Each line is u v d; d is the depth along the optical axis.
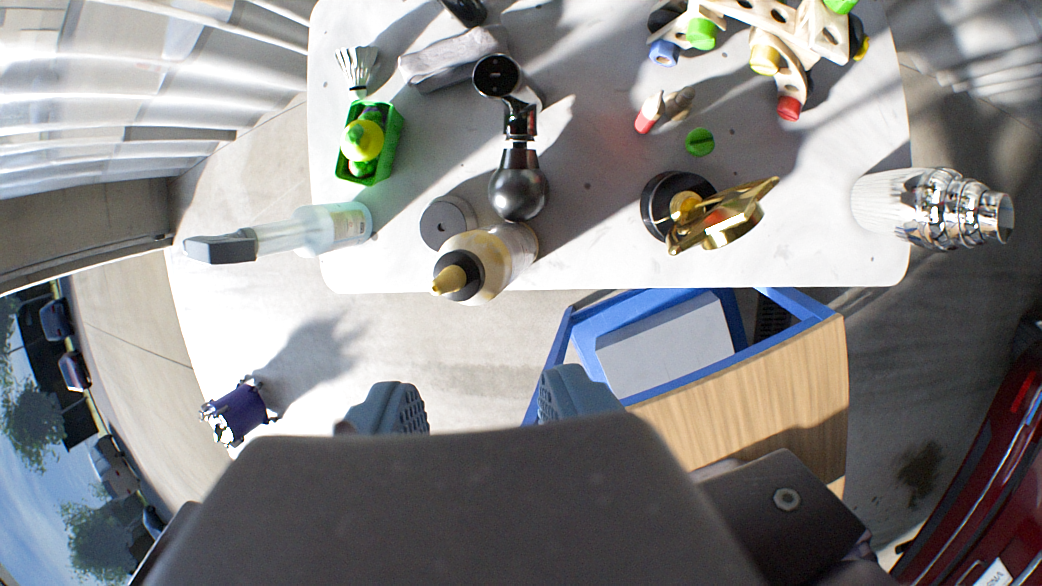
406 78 0.375
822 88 0.270
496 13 0.358
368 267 0.506
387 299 1.398
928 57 0.406
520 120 0.336
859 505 1.042
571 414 0.067
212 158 1.522
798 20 0.169
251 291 1.661
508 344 1.307
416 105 0.420
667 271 0.398
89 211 1.137
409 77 0.372
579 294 1.188
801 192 0.321
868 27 0.207
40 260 0.786
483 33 0.335
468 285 0.264
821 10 0.134
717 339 0.859
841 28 0.131
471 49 0.346
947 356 0.742
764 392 0.394
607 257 0.413
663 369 0.923
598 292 1.168
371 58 0.391
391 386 0.082
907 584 0.538
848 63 0.242
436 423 1.512
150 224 1.667
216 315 1.859
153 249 1.713
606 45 0.340
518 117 0.334
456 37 0.345
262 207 1.479
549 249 0.429
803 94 0.244
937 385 0.785
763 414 0.401
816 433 0.381
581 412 0.066
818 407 0.372
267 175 1.420
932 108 0.543
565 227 0.417
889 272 0.297
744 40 0.287
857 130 0.268
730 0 0.195
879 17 0.191
